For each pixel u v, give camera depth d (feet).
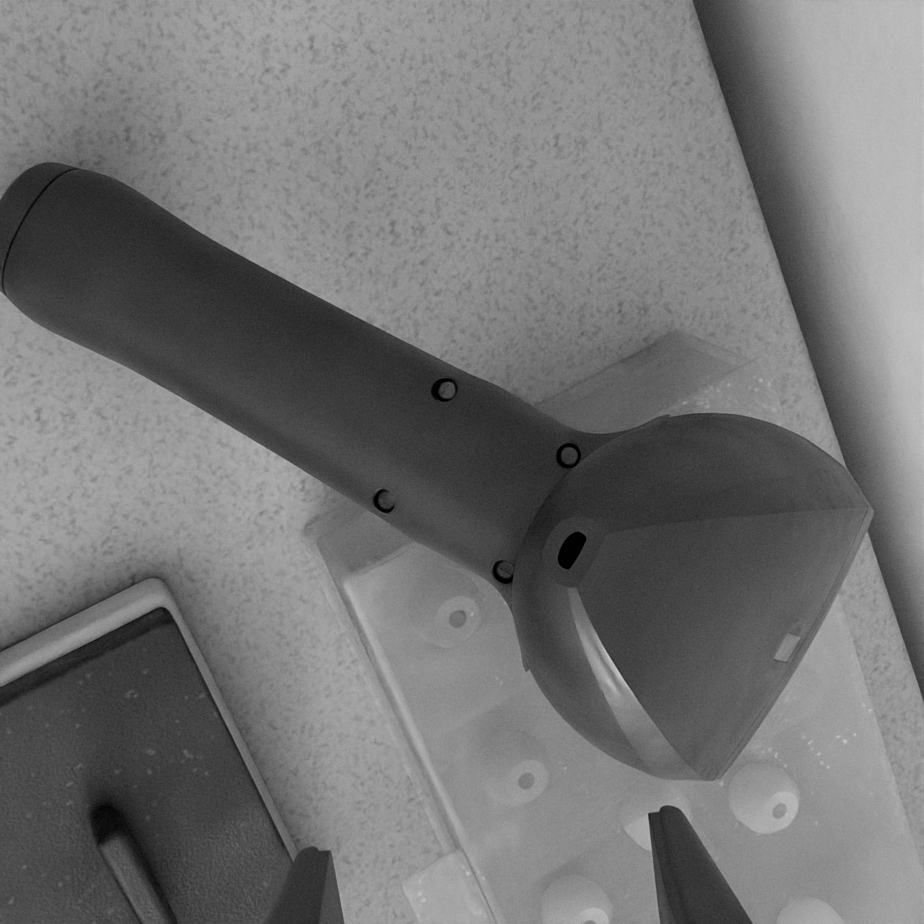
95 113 0.929
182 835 1.003
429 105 1.002
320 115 0.978
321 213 0.995
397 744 1.120
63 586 0.999
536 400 1.086
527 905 1.201
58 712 0.950
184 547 1.022
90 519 0.994
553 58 1.023
